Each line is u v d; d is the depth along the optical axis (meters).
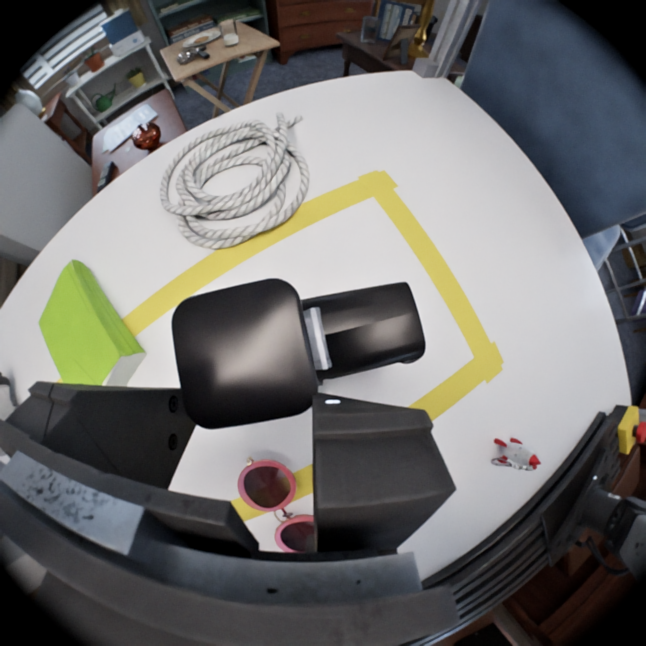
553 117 0.228
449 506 0.234
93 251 0.244
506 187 0.289
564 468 0.233
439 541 0.227
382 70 0.616
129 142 0.630
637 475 0.510
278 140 0.260
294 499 0.228
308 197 0.265
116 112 1.039
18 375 0.212
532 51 0.155
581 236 0.342
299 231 0.260
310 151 0.274
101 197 0.254
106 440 0.050
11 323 0.220
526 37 0.139
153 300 0.242
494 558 0.188
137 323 0.239
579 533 0.187
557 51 0.118
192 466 0.225
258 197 0.245
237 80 1.179
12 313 0.222
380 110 0.291
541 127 0.269
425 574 0.220
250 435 0.234
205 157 0.259
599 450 0.204
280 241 0.257
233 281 0.250
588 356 0.267
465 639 0.767
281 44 1.030
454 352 0.254
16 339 0.218
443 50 0.248
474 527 0.231
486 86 0.305
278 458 0.233
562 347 0.265
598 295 0.282
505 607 0.592
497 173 0.291
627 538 0.079
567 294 0.275
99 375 0.190
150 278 0.245
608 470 0.192
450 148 0.290
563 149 0.258
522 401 0.252
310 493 0.229
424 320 0.256
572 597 0.322
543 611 0.424
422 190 0.275
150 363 0.235
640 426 0.187
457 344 0.255
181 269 0.248
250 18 0.769
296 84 1.186
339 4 0.784
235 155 0.264
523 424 0.249
